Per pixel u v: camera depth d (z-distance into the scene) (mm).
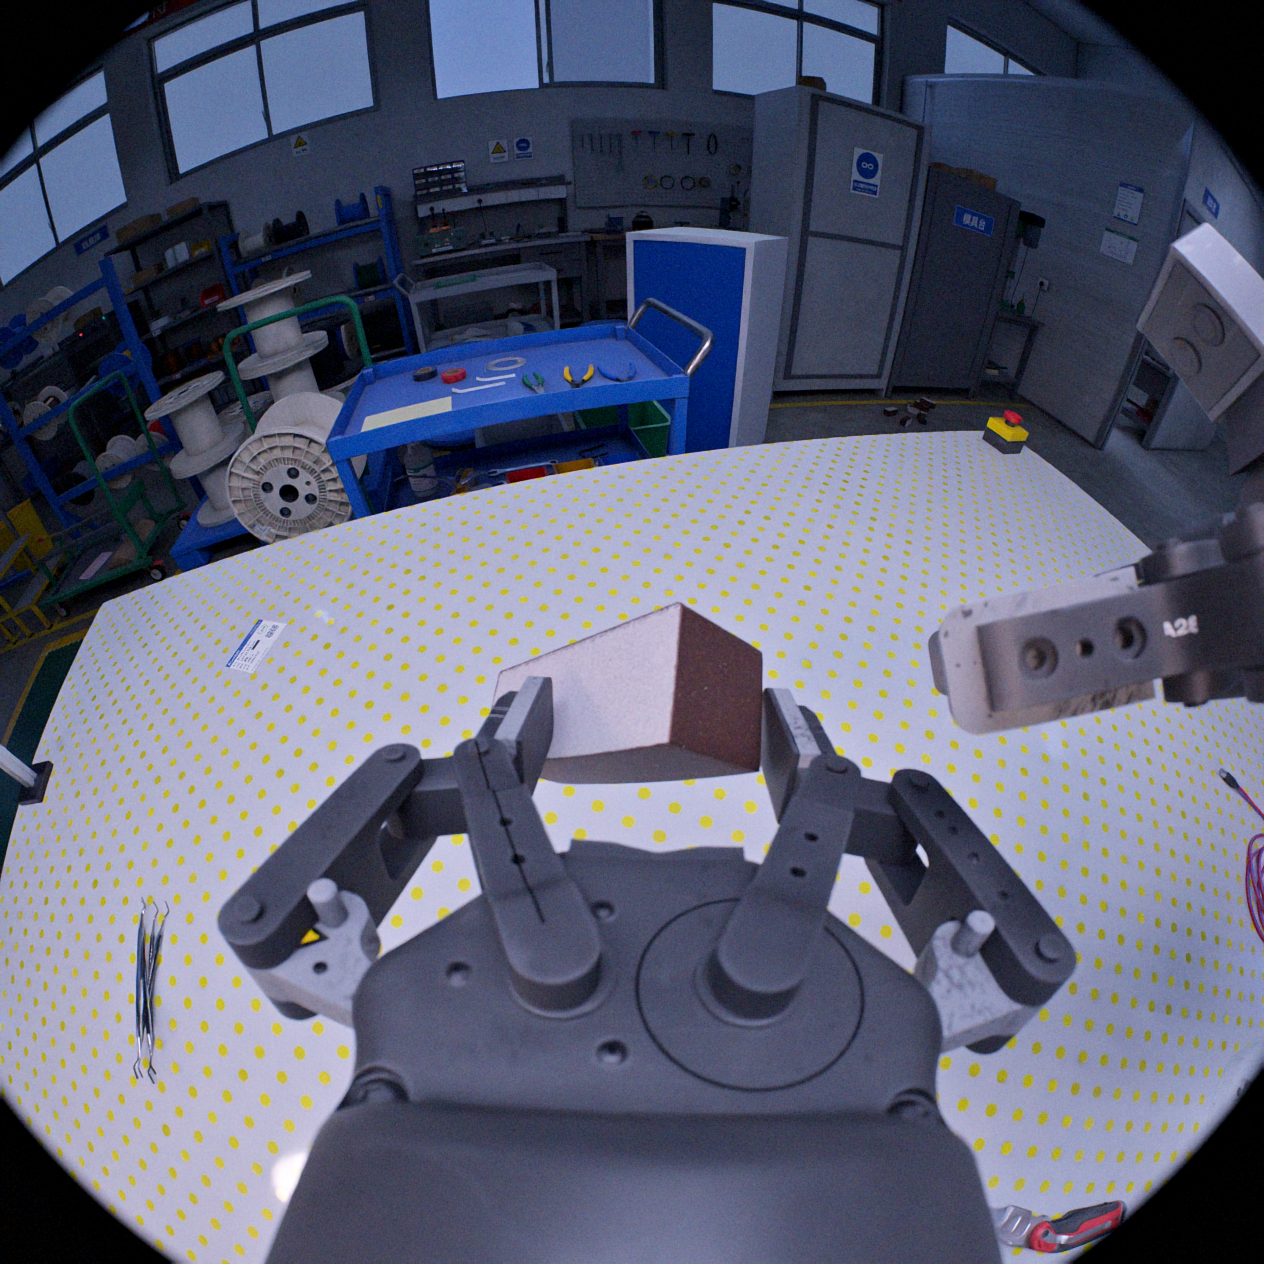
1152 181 1265
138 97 1278
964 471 770
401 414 921
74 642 1560
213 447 1680
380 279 3045
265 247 2527
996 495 720
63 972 229
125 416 2798
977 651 71
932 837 80
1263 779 308
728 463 760
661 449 1616
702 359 884
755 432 2183
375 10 1615
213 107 1756
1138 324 87
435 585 583
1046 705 64
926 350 2667
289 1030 257
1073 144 1639
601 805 397
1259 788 303
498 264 3541
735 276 1484
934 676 147
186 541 1771
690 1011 53
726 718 132
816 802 92
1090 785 365
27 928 243
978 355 2750
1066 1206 115
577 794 404
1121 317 2051
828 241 2058
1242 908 223
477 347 1130
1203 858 278
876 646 502
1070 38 1706
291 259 2914
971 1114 200
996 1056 226
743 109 2864
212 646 525
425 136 2566
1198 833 298
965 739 418
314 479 1229
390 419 908
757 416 2120
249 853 354
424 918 331
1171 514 2134
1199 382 74
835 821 79
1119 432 3053
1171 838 305
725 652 139
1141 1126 134
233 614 564
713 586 569
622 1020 52
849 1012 50
